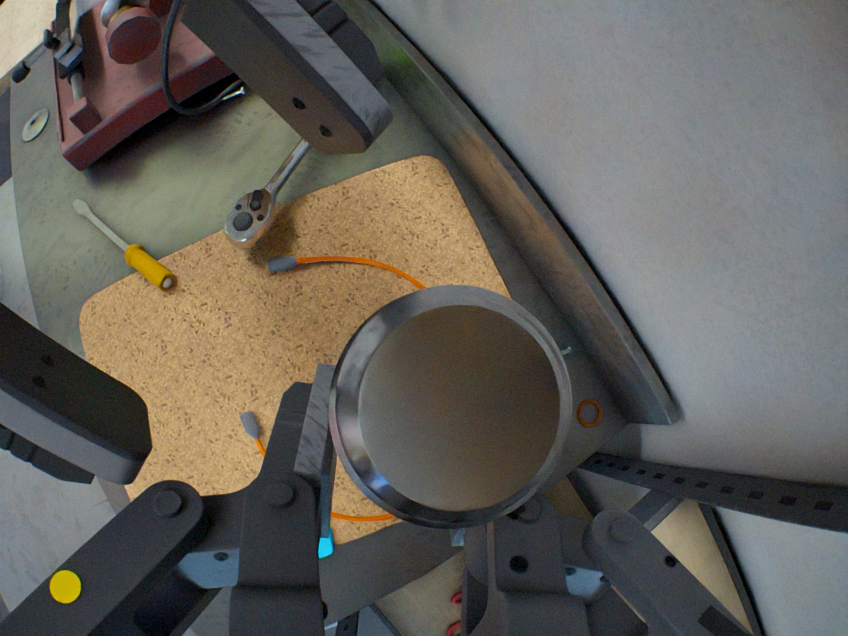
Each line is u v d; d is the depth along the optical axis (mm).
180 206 433
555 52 264
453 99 398
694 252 260
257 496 65
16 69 344
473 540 78
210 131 454
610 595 74
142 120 424
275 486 66
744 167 187
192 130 453
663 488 384
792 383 220
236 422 395
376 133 61
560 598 52
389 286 435
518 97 335
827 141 129
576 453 422
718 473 334
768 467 272
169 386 393
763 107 154
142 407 65
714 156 202
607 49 223
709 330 282
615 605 72
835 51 98
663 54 190
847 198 133
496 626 51
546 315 447
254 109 465
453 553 392
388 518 387
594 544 67
